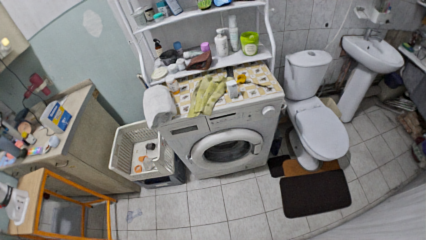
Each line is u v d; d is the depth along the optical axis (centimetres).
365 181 104.4
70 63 82.6
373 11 77.5
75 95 94.8
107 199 119.6
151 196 131.4
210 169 108.5
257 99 66.4
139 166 120.3
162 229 113.0
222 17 82.6
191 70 77.8
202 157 96.7
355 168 113.5
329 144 90.5
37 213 52.0
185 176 139.1
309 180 117.0
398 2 68.4
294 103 120.3
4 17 39.2
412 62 96.4
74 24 65.4
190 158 95.1
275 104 70.0
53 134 73.2
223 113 69.3
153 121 62.3
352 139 130.0
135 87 111.7
